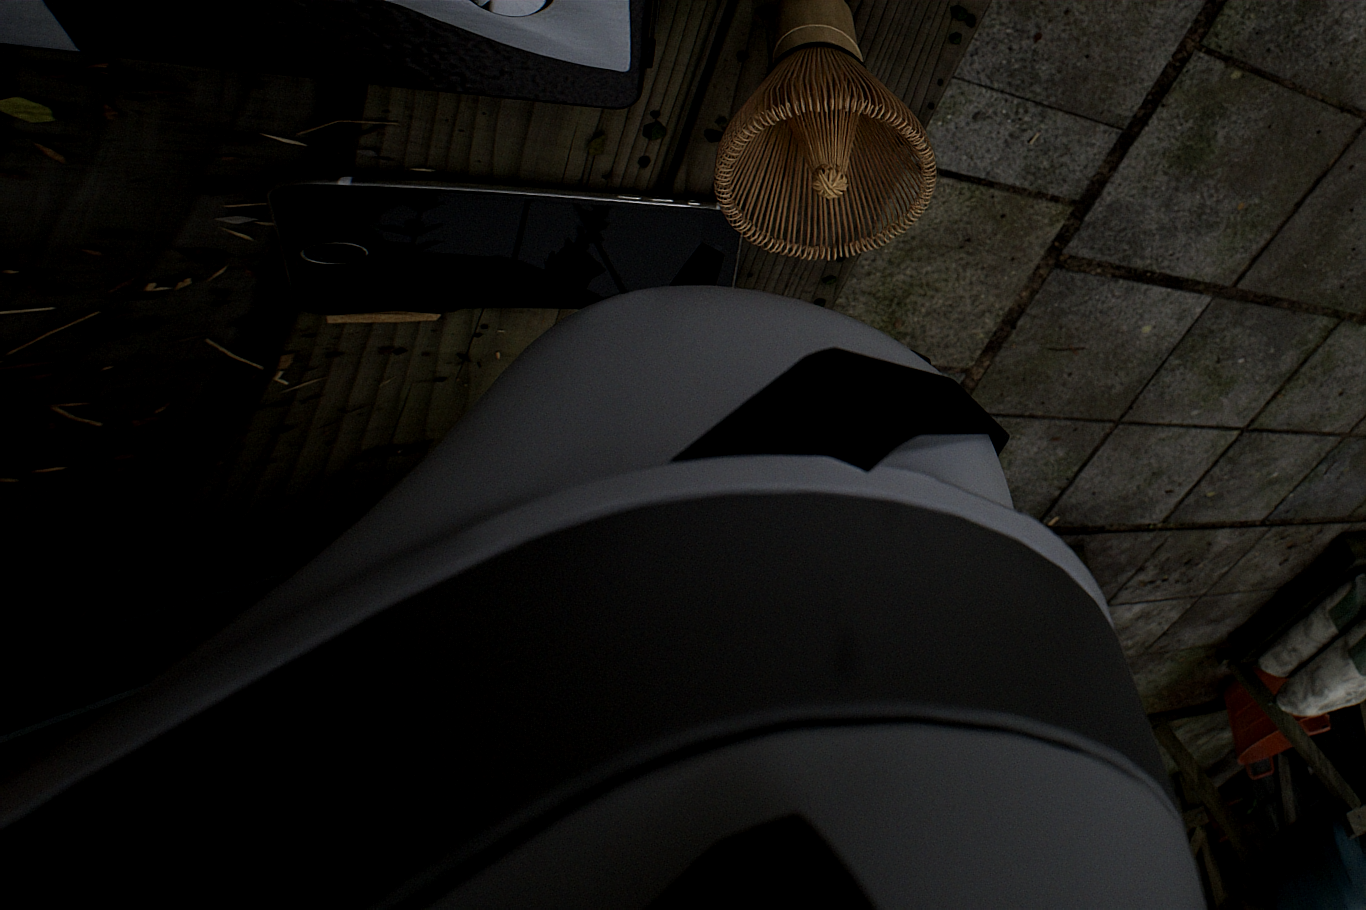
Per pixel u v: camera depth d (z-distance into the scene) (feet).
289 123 0.918
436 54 0.746
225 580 1.281
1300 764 15.418
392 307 1.052
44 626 1.256
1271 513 8.954
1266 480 8.362
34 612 1.228
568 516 0.192
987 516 0.235
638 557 0.179
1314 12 4.679
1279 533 9.350
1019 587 0.217
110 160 0.915
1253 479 8.239
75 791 0.178
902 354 0.377
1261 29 4.617
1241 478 8.127
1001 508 0.244
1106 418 6.584
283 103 0.905
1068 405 6.278
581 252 1.093
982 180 4.601
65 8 0.687
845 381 0.237
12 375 1.031
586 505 0.194
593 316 0.315
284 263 1.026
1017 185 4.697
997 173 4.586
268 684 0.178
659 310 0.319
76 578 1.219
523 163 1.015
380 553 0.217
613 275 1.134
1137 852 0.171
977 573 0.210
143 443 1.115
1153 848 0.178
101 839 0.164
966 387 5.713
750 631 0.166
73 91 0.877
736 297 0.344
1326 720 11.696
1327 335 7.031
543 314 1.163
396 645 0.172
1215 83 4.739
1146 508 7.806
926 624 0.185
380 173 0.970
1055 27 4.121
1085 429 6.568
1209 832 19.317
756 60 1.046
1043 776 0.166
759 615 0.170
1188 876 0.190
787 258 1.261
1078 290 5.472
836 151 0.805
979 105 4.257
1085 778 0.174
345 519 1.280
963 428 0.306
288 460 1.185
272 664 0.184
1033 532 0.247
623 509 0.195
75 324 1.009
